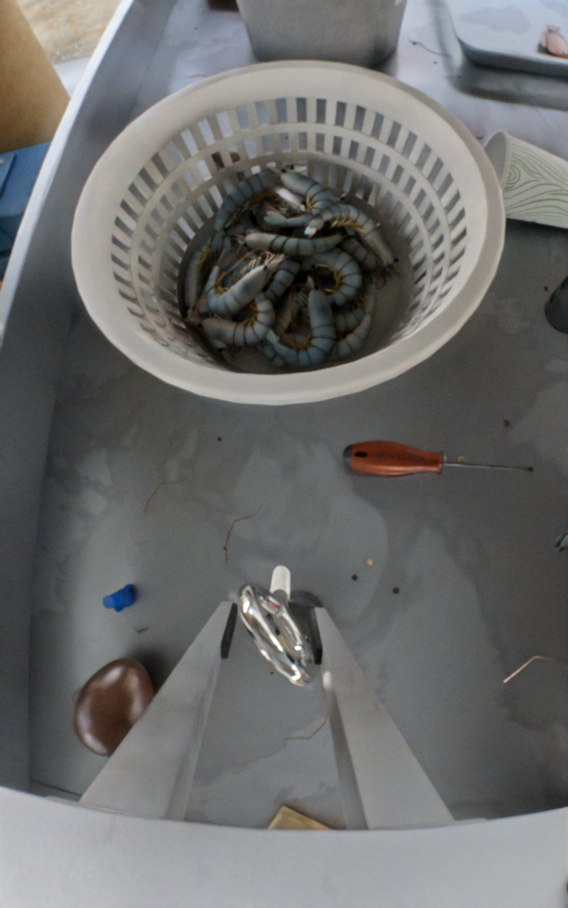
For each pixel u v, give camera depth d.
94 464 0.366
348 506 0.344
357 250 0.340
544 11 0.440
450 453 0.345
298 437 0.357
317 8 0.339
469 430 0.347
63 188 0.348
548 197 0.325
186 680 0.095
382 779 0.065
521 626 0.317
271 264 0.343
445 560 0.331
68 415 0.376
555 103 0.406
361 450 0.327
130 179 0.302
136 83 0.440
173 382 0.249
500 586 0.324
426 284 0.327
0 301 0.307
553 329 0.357
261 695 0.323
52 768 0.321
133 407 0.372
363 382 0.237
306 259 0.337
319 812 0.302
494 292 0.367
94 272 0.266
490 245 0.245
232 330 0.342
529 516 0.331
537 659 0.311
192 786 0.313
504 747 0.300
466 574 0.328
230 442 0.360
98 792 0.056
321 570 0.337
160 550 0.349
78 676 0.335
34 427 0.350
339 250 0.336
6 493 0.317
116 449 0.367
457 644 0.319
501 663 0.313
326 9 0.340
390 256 0.349
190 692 0.090
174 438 0.365
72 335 0.391
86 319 0.392
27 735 0.325
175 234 0.402
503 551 0.328
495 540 0.330
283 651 0.124
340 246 0.340
